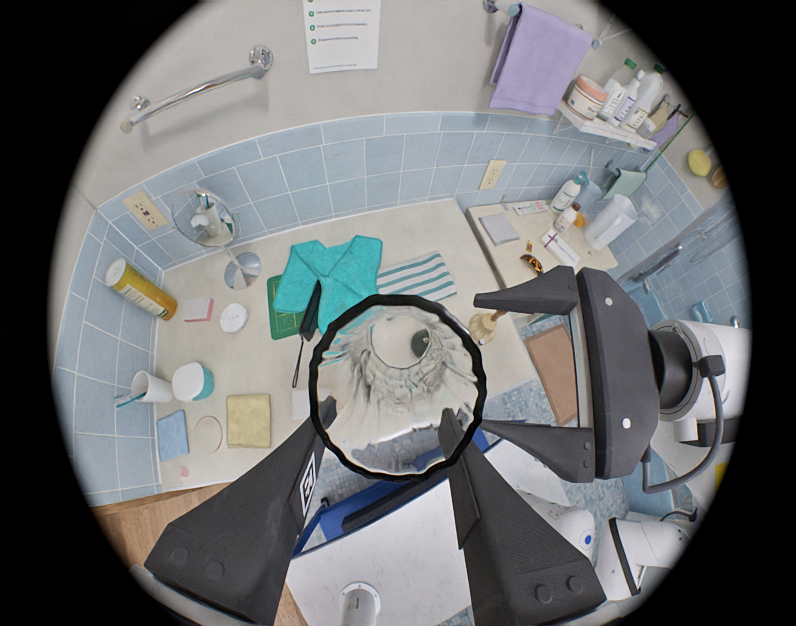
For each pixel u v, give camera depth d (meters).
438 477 0.969
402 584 0.545
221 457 0.467
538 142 0.657
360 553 0.570
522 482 0.672
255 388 0.532
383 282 0.639
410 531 0.604
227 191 0.507
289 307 0.606
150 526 0.922
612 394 0.122
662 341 0.120
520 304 0.173
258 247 0.669
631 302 0.141
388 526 0.605
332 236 0.702
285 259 0.661
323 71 0.366
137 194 0.383
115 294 0.406
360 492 1.020
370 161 0.587
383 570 0.557
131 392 0.399
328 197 0.646
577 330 0.157
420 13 0.311
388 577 0.551
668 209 0.792
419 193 0.741
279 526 0.052
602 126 0.474
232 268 0.621
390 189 0.692
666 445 0.159
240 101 0.355
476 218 0.847
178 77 0.260
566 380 1.499
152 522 0.935
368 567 0.557
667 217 0.809
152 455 0.423
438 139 0.581
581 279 0.163
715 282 0.946
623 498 1.226
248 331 0.578
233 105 0.355
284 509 0.057
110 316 0.383
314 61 0.344
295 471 0.068
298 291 0.624
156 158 0.355
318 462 0.087
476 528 0.061
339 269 0.629
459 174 0.713
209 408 0.501
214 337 0.562
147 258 0.539
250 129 0.412
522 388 1.466
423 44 0.366
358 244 0.696
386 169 0.624
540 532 0.054
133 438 0.380
